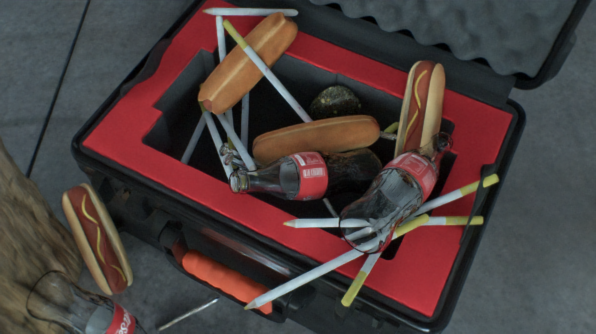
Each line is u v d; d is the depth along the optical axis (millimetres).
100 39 974
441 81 623
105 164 628
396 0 667
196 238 645
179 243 618
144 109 660
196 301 737
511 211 809
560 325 725
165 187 609
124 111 659
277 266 582
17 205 580
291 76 742
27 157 849
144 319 724
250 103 745
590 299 743
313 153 618
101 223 703
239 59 675
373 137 654
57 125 879
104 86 920
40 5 1015
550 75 657
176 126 725
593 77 940
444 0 645
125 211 698
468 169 622
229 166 622
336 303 551
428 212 664
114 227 711
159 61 691
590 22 1006
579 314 733
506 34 635
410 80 641
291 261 566
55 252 677
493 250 778
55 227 681
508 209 811
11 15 1001
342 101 702
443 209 596
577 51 970
